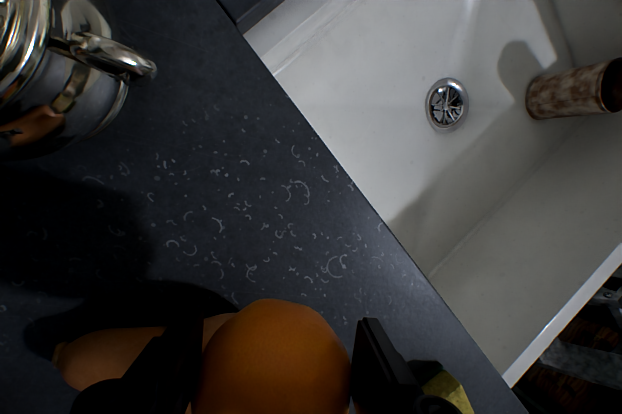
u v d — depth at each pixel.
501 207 0.554
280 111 0.190
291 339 0.101
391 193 0.487
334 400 0.099
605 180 0.460
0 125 0.097
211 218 0.188
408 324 0.252
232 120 0.182
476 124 0.514
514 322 0.393
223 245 0.194
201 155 0.180
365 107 0.448
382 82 0.449
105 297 0.178
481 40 0.488
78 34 0.088
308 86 0.417
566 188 0.494
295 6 0.215
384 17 0.432
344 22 0.416
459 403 0.244
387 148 0.471
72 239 0.168
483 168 0.536
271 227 0.201
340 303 0.228
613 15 0.464
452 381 0.247
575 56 0.542
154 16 0.161
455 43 0.474
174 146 0.175
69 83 0.103
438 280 0.522
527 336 0.371
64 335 0.175
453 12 0.464
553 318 0.368
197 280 0.193
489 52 0.497
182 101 0.172
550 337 0.372
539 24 0.517
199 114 0.176
